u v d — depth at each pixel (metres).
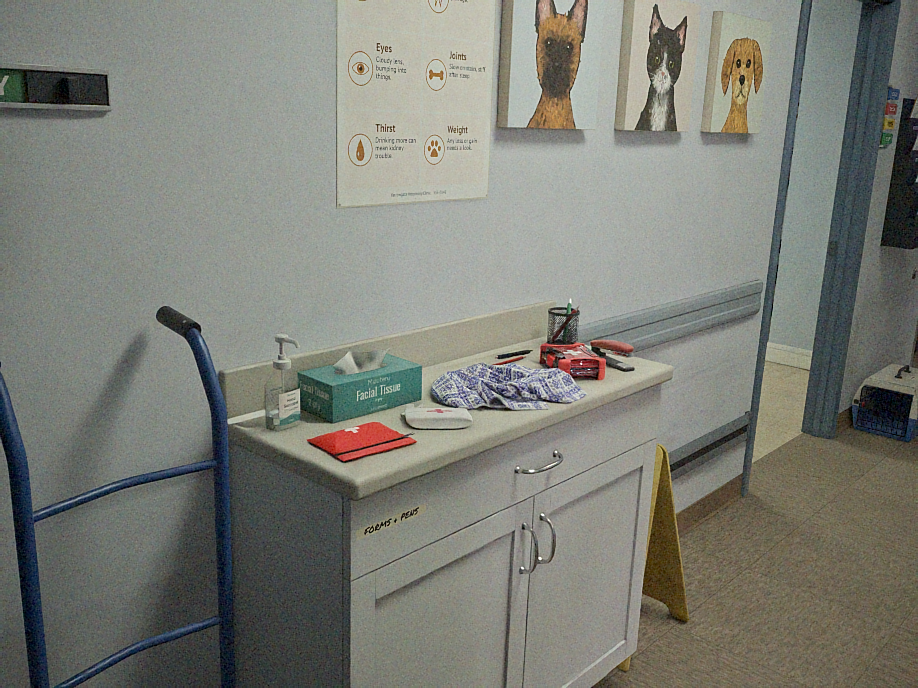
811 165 5.304
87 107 1.319
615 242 2.512
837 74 5.116
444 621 1.676
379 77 1.741
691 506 3.258
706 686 2.369
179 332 1.411
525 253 2.209
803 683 2.397
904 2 3.893
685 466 3.109
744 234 3.140
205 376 1.388
